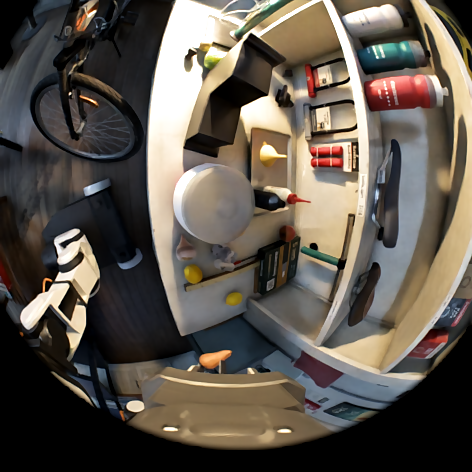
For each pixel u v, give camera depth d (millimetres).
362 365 162
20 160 397
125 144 957
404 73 281
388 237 246
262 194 427
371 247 414
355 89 256
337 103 491
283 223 687
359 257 296
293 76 674
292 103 637
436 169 250
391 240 245
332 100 540
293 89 686
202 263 476
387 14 134
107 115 853
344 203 537
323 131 553
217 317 518
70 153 672
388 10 123
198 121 353
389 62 212
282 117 643
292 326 456
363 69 279
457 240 109
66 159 691
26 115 381
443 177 228
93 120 791
